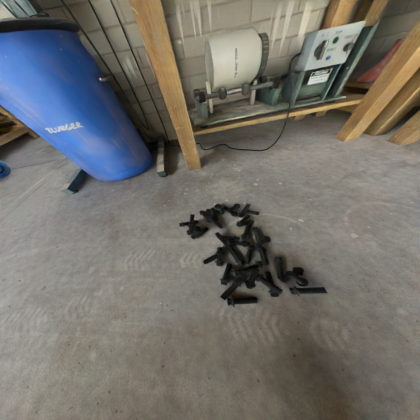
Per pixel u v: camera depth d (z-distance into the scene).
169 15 0.617
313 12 0.665
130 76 0.768
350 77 0.916
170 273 0.413
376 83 0.566
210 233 0.485
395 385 0.236
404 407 0.221
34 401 0.281
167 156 0.930
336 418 0.223
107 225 0.581
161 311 0.353
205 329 0.318
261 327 0.307
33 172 1.067
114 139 0.624
